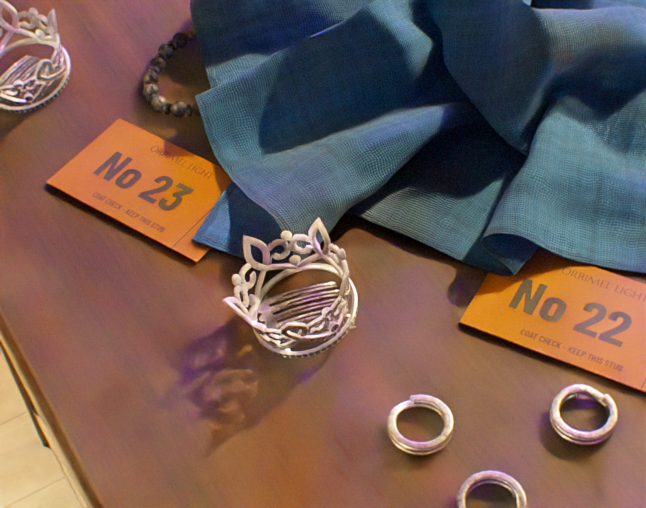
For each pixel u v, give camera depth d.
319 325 0.507
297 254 0.524
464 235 0.535
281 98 0.587
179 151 0.582
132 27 0.649
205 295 0.526
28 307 0.528
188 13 0.653
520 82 0.547
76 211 0.563
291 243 0.509
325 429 0.478
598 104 0.572
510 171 0.556
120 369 0.503
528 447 0.466
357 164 0.544
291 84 0.587
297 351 0.497
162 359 0.505
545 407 0.478
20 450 1.580
